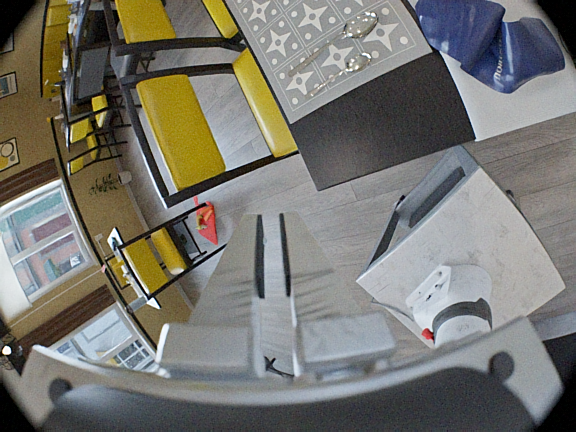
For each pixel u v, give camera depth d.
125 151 2.716
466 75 0.223
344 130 0.365
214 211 1.971
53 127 2.185
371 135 0.344
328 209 1.330
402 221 0.890
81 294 2.232
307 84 0.359
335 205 1.294
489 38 0.151
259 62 0.387
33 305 1.669
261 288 0.072
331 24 0.289
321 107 0.369
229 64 0.775
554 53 0.107
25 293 1.606
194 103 0.665
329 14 0.282
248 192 1.640
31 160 1.922
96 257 2.512
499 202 0.329
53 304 1.895
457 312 0.327
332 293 0.058
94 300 2.272
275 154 0.841
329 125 0.376
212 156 0.689
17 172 1.744
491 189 0.331
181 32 1.370
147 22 0.540
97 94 1.163
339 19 0.279
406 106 0.294
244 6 0.344
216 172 0.699
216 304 0.056
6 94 1.361
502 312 0.380
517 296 0.348
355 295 1.470
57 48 1.468
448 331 0.312
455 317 0.325
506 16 0.143
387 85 0.296
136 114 0.552
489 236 0.361
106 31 1.626
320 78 0.343
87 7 0.773
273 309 2.087
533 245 0.301
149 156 0.572
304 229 0.083
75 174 2.447
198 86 1.500
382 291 0.563
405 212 0.868
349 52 0.298
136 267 1.427
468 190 0.361
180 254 1.898
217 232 2.076
